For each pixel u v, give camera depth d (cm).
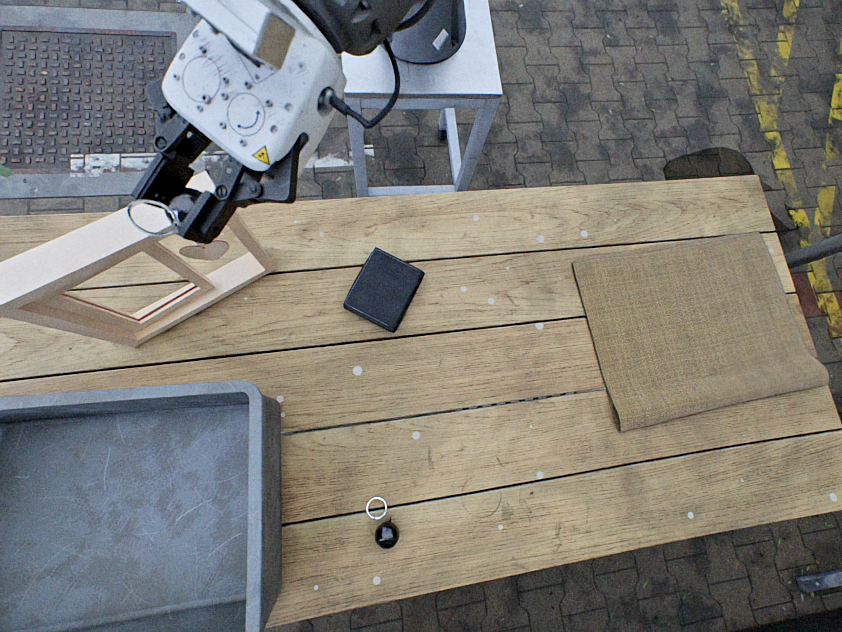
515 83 173.0
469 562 55.7
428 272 64.2
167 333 57.3
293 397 57.6
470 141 110.5
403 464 57.5
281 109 26.4
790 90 191.3
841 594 142.3
